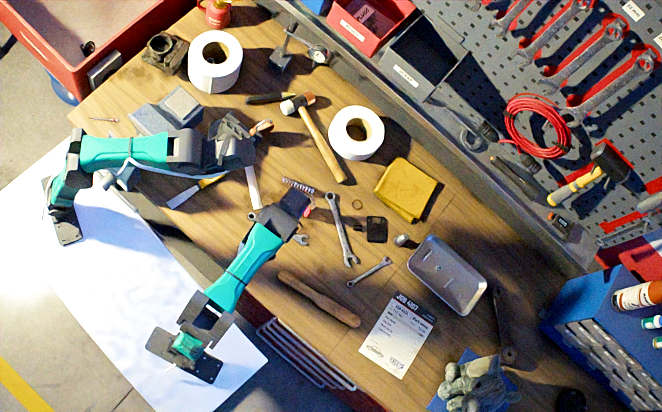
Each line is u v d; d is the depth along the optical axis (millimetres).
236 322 2391
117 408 2162
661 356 1488
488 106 1459
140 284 1466
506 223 1805
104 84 1611
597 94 1129
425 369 1605
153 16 1739
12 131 2365
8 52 2459
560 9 1086
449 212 1766
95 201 1496
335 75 1805
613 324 1474
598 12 1027
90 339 2215
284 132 1707
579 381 1714
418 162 1789
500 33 1188
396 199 1722
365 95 1803
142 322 1439
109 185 1451
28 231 1424
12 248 2229
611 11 1003
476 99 1471
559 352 1725
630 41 1022
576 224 1538
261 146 1677
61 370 2145
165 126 1447
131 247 1487
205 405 1418
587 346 1670
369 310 1616
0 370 2072
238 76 1723
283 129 1709
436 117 1518
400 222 1716
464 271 1707
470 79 1430
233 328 1495
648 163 1213
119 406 2166
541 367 1695
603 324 1466
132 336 1422
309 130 1729
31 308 2183
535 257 1799
